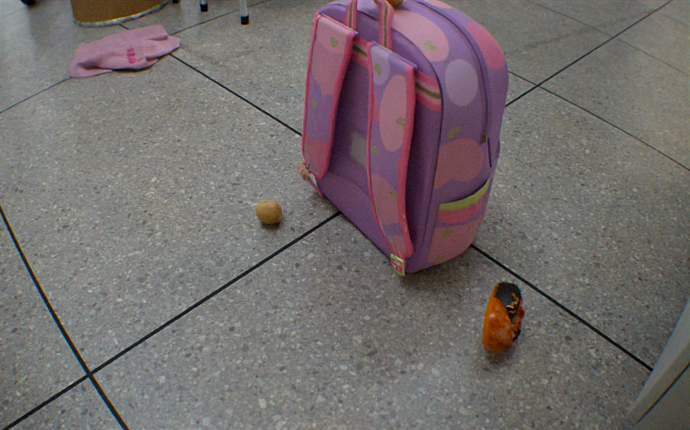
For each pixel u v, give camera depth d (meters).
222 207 1.047
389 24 0.690
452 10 0.742
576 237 0.999
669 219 1.042
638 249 0.975
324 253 0.964
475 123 0.725
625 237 1.000
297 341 0.828
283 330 0.842
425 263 0.894
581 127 1.289
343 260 0.952
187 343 0.818
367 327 0.849
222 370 0.785
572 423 0.714
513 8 1.890
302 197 1.071
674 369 0.522
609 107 1.377
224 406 0.740
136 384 0.757
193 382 0.767
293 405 0.746
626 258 0.958
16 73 1.521
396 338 0.834
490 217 1.037
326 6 0.800
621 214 1.051
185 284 0.905
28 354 0.778
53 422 0.694
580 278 0.922
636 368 0.776
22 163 1.157
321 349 0.818
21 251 0.948
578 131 1.275
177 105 1.325
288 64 1.480
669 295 0.887
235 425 0.719
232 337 0.830
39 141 1.223
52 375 0.754
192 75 1.441
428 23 0.701
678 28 1.972
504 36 1.679
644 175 1.154
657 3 2.209
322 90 0.842
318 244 0.979
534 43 1.656
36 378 0.746
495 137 0.789
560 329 0.841
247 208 1.046
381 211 0.846
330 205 1.055
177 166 1.141
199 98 1.348
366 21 0.728
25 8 2.019
